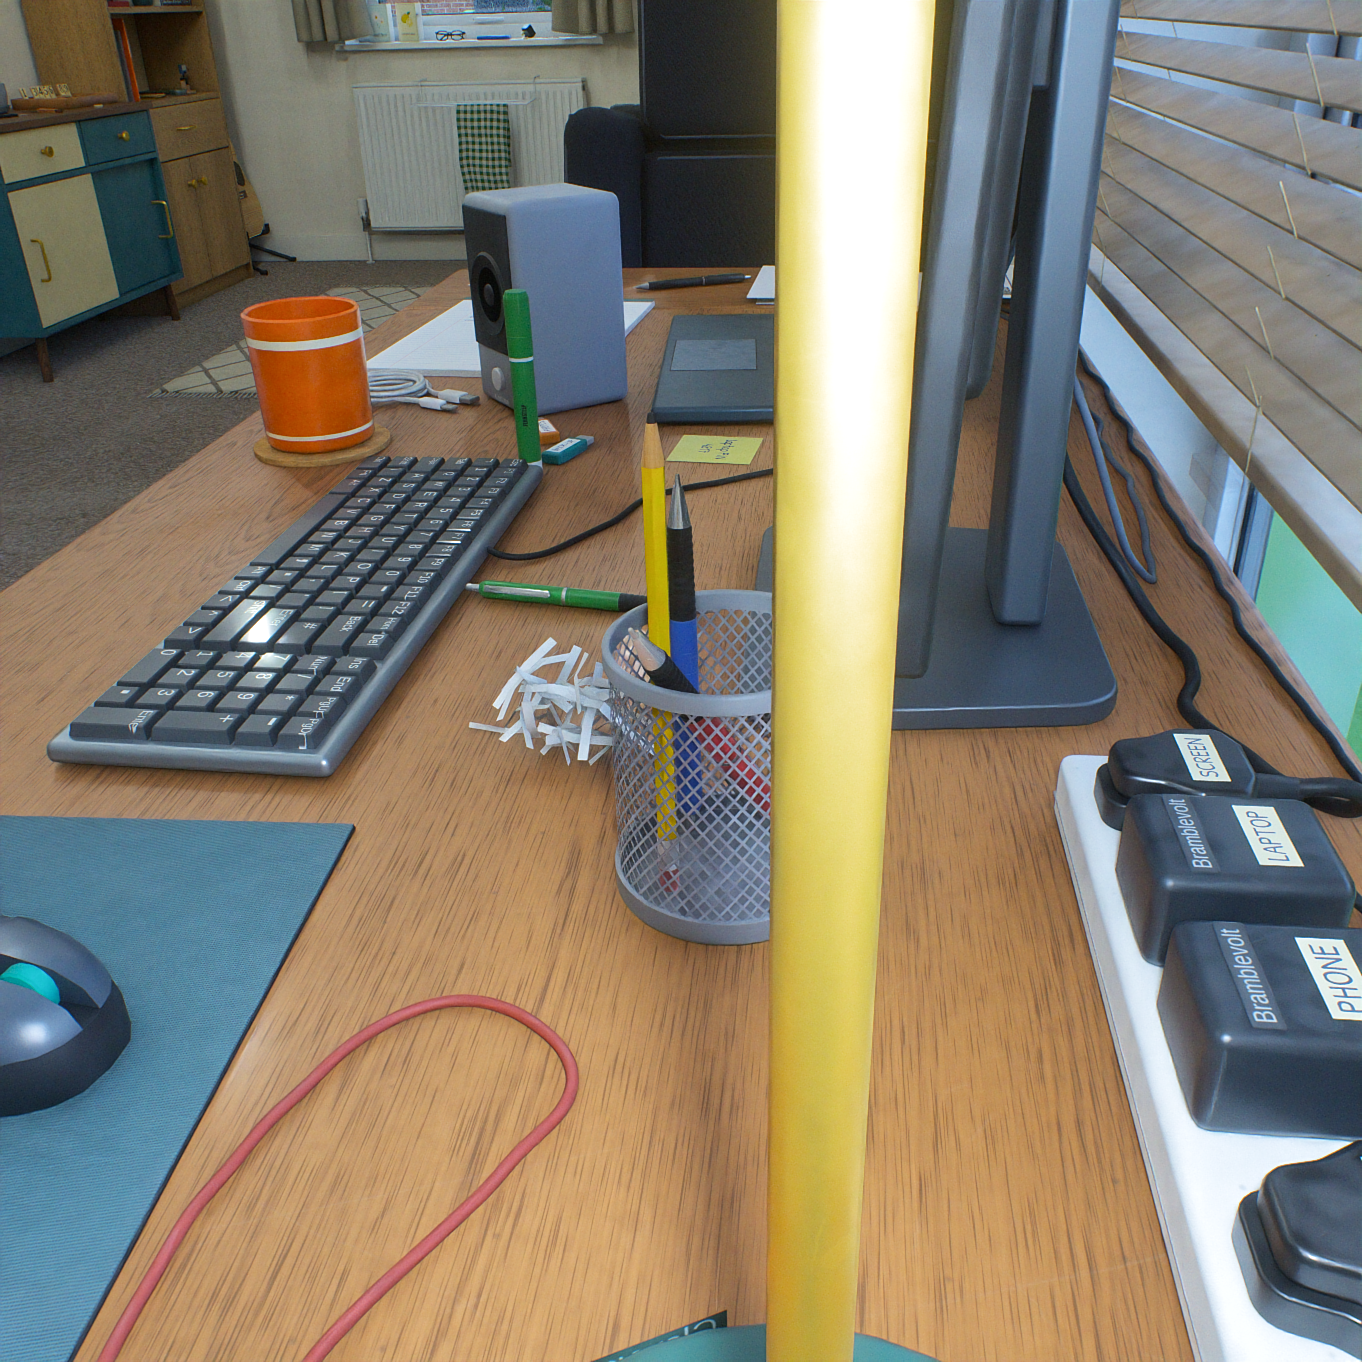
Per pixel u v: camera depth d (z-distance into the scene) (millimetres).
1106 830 434
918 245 103
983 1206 337
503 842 489
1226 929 335
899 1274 319
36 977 369
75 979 374
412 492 794
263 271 5591
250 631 618
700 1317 310
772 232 1652
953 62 288
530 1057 389
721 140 1625
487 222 939
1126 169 1058
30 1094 363
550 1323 310
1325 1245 263
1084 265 531
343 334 880
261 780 533
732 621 657
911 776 522
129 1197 343
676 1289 317
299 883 464
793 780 124
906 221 100
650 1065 384
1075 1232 329
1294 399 663
